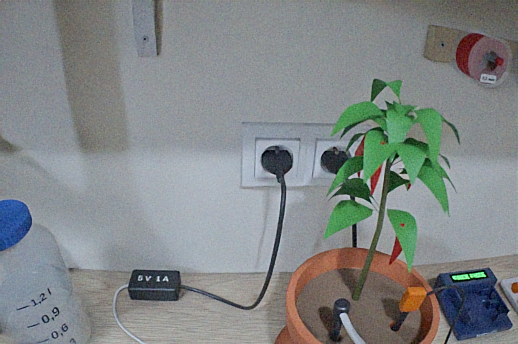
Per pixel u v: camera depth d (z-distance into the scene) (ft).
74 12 1.081
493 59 1.032
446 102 1.337
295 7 1.134
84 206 1.498
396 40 1.203
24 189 1.434
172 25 1.140
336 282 1.223
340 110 1.338
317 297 1.162
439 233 1.705
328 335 1.028
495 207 1.647
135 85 1.240
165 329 1.416
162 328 1.419
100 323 1.406
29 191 1.441
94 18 1.101
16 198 1.456
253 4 1.122
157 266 1.702
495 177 1.547
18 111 1.246
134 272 1.581
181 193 1.490
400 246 0.856
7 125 1.271
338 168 1.306
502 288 1.588
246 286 1.657
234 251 1.674
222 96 1.285
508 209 1.664
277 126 1.325
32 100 1.230
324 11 1.144
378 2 1.130
